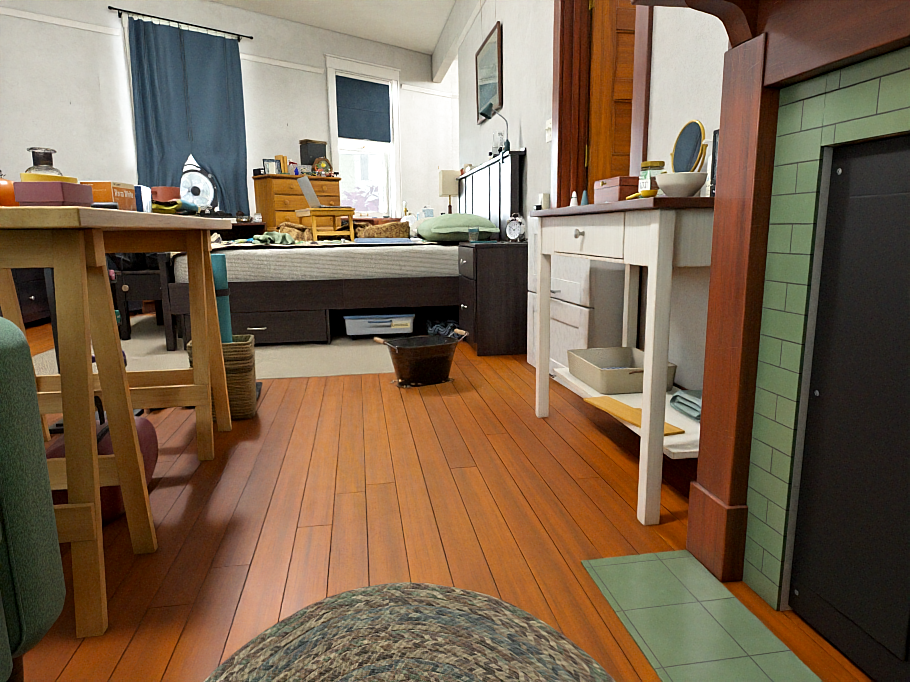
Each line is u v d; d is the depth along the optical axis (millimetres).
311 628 1091
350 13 6321
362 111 7272
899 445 869
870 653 943
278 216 6111
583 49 3069
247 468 1844
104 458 1293
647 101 2199
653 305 1364
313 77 6772
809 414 1050
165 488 1707
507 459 1890
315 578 1255
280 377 2972
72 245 1058
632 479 1729
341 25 6687
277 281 3693
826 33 909
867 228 907
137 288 4020
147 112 5586
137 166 5605
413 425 2231
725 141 1158
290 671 984
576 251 1836
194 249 1891
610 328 2486
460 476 1765
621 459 1879
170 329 3642
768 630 1070
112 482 1304
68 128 5273
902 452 865
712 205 1317
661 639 1050
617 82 3079
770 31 1029
